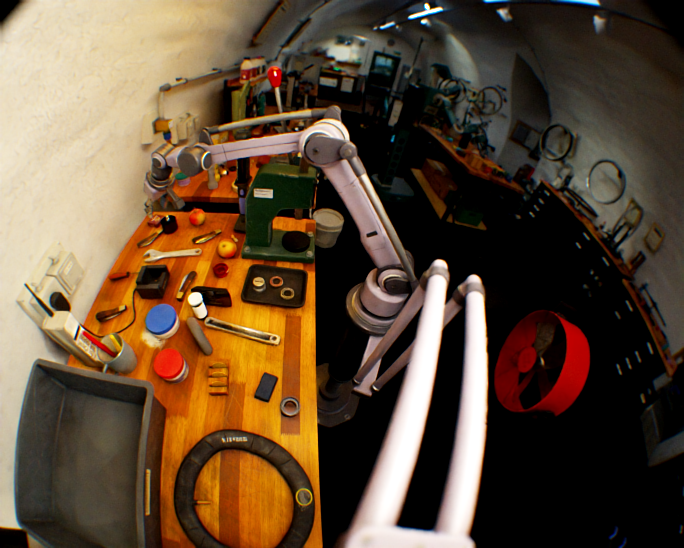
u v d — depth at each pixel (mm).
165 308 563
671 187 951
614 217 2120
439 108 1708
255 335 603
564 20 833
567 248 2578
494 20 1899
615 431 1382
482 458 1233
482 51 3190
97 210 572
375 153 3853
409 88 1765
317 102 6105
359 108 6438
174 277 673
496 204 3711
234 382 534
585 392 1650
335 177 405
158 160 424
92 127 398
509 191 2079
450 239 2609
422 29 4207
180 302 628
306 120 1639
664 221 1228
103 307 555
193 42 613
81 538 179
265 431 482
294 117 393
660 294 1444
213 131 432
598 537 685
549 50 1585
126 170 676
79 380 354
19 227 256
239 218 831
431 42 4727
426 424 1348
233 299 669
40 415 275
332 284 1884
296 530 346
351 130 4546
